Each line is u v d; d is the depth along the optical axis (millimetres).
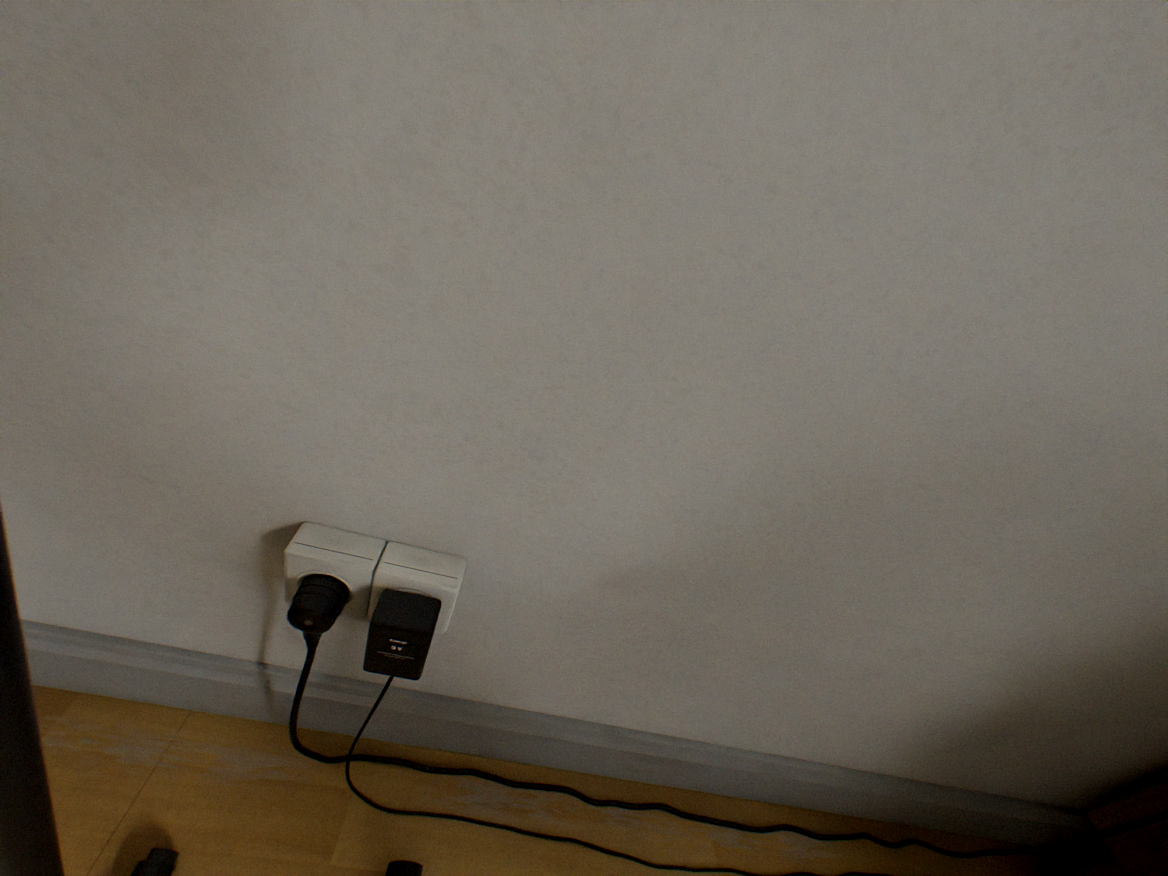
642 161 241
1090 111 226
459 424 332
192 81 225
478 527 388
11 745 219
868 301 279
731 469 351
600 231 260
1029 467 345
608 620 456
